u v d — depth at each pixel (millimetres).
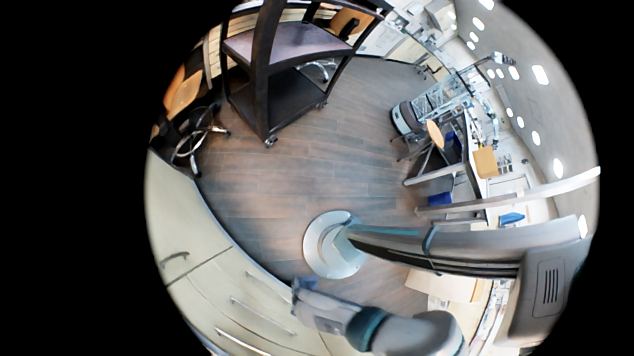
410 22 1360
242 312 157
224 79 286
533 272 77
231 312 119
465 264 272
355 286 959
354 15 418
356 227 793
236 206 586
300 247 800
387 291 1125
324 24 715
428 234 389
